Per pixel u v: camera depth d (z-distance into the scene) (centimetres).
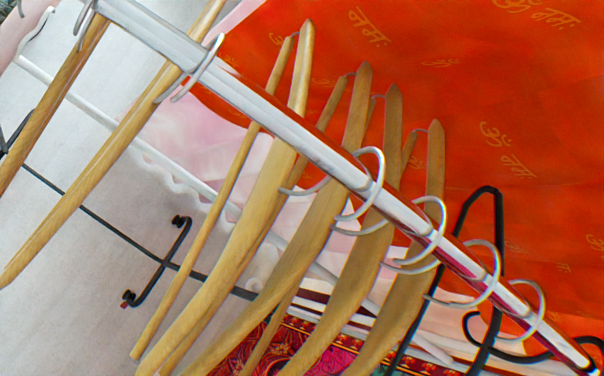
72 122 195.9
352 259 33.5
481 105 38.4
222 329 167.6
